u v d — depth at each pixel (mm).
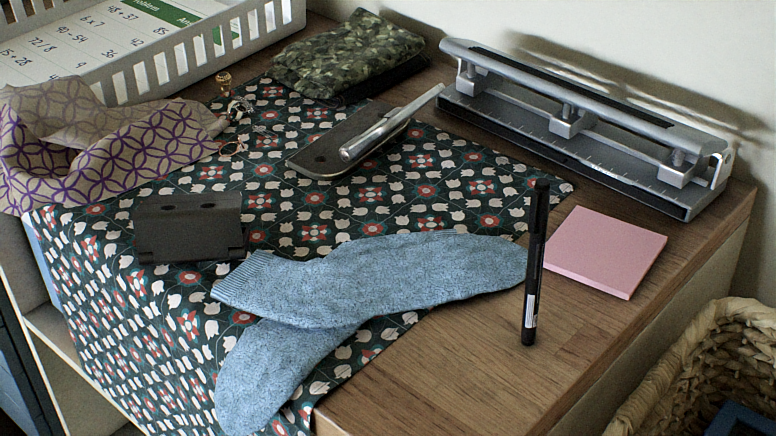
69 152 778
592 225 692
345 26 931
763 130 726
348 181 757
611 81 808
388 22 924
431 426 551
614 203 724
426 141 803
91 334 813
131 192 754
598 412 648
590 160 743
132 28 988
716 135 759
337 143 790
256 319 627
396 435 547
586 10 789
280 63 889
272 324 610
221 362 620
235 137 817
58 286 811
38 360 1222
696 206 696
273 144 806
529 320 585
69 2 1029
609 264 655
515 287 648
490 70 779
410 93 873
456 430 548
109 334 773
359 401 569
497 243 673
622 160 742
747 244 792
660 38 751
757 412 709
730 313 677
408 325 620
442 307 634
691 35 729
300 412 572
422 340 609
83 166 743
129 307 702
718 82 733
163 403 767
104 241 700
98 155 751
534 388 573
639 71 781
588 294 640
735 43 706
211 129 814
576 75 832
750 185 737
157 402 775
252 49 942
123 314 720
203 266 675
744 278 812
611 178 731
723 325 687
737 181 742
